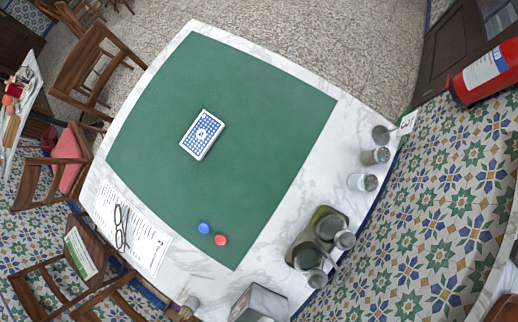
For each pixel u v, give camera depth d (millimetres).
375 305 472
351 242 232
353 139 411
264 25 1360
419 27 1413
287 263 341
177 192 385
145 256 347
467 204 390
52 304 294
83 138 760
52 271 437
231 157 402
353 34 1349
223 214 376
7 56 926
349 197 384
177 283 335
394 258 579
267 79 440
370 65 1284
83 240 587
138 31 1400
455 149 571
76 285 506
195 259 353
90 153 743
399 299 403
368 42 1334
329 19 1381
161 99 433
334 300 702
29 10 1067
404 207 734
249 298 277
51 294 330
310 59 1287
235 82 439
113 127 420
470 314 138
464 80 478
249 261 354
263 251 360
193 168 397
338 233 259
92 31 434
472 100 481
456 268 295
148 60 1312
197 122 403
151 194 382
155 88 440
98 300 319
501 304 102
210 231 367
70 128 702
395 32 1375
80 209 983
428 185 649
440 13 1128
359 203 380
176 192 385
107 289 382
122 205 374
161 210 374
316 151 406
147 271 337
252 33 1342
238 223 372
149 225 366
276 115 421
